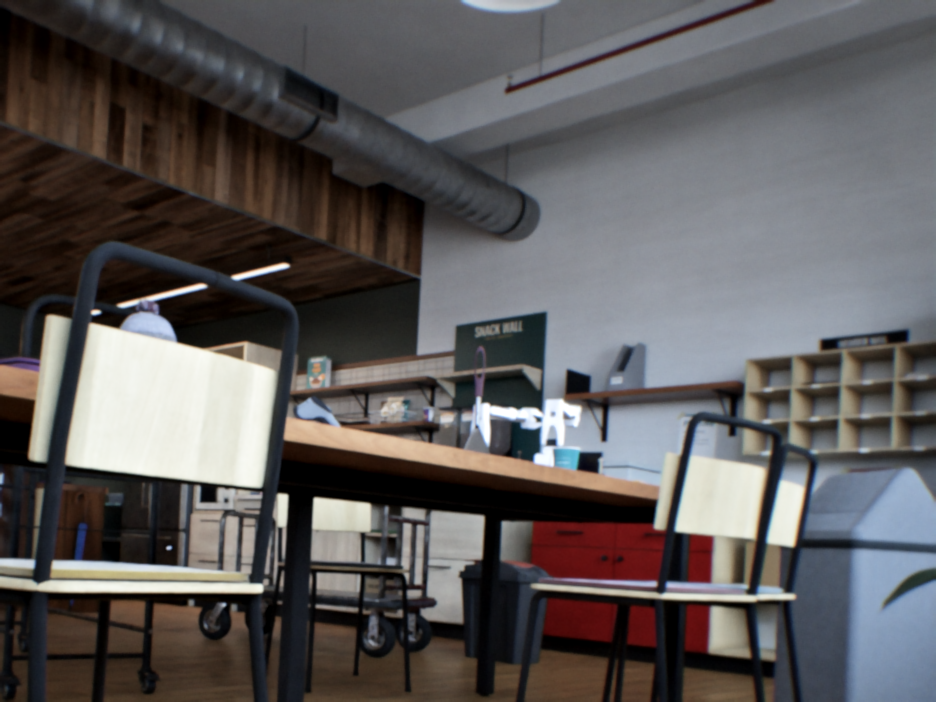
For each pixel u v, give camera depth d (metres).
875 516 2.940
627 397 5.802
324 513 4.037
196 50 4.535
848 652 2.938
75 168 5.472
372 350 7.577
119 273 7.567
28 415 1.639
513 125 5.681
